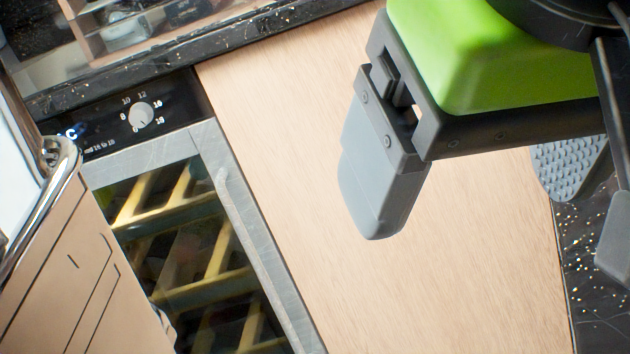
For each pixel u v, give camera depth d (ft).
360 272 5.823
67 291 3.545
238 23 5.306
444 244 5.719
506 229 5.656
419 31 1.286
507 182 5.558
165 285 6.273
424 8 1.269
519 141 1.360
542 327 5.854
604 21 1.203
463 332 5.906
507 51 1.221
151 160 5.679
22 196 3.725
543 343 5.890
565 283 1.846
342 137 1.489
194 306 6.115
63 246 3.608
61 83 5.542
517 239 5.672
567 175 1.568
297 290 5.913
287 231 5.770
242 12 5.353
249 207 5.730
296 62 5.419
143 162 5.687
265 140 5.589
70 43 6.251
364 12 5.294
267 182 5.675
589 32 1.205
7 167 3.691
